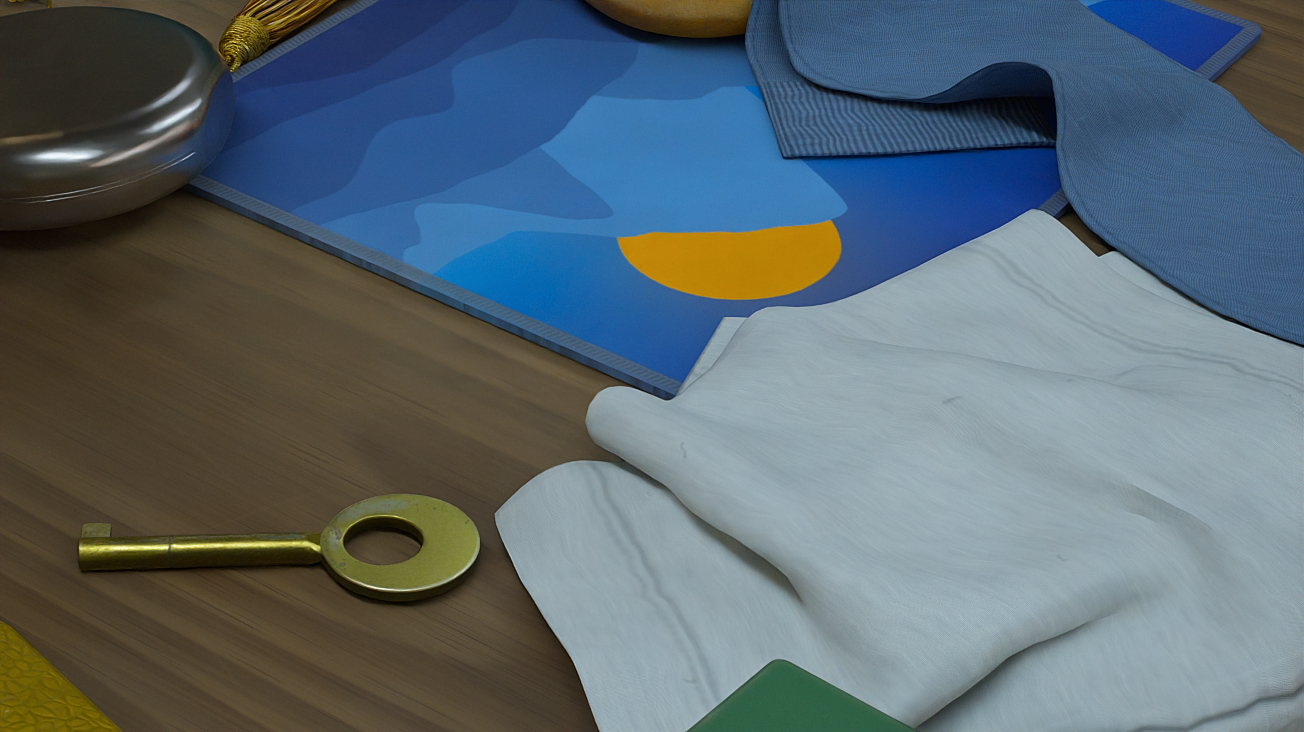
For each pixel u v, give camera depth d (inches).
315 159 28.61
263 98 29.60
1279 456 23.27
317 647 22.54
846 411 24.22
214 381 25.52
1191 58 31.34
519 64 30.48
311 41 30.69
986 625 21.47
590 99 29.91
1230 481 23.00
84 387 25.34
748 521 22.46
